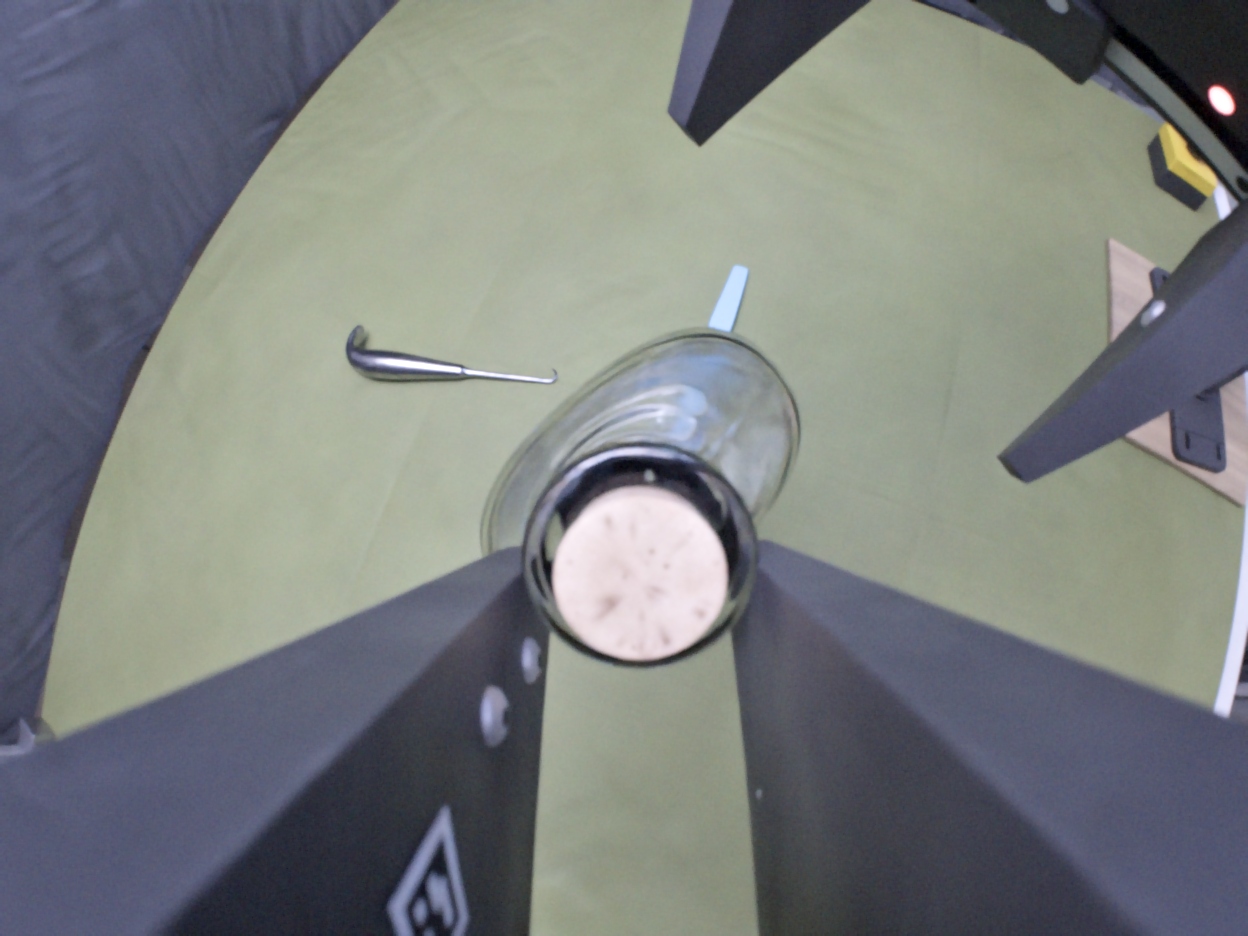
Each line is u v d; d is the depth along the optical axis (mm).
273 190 517
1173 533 336
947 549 362
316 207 499
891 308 408
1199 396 334
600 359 422
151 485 448
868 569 366
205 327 482
